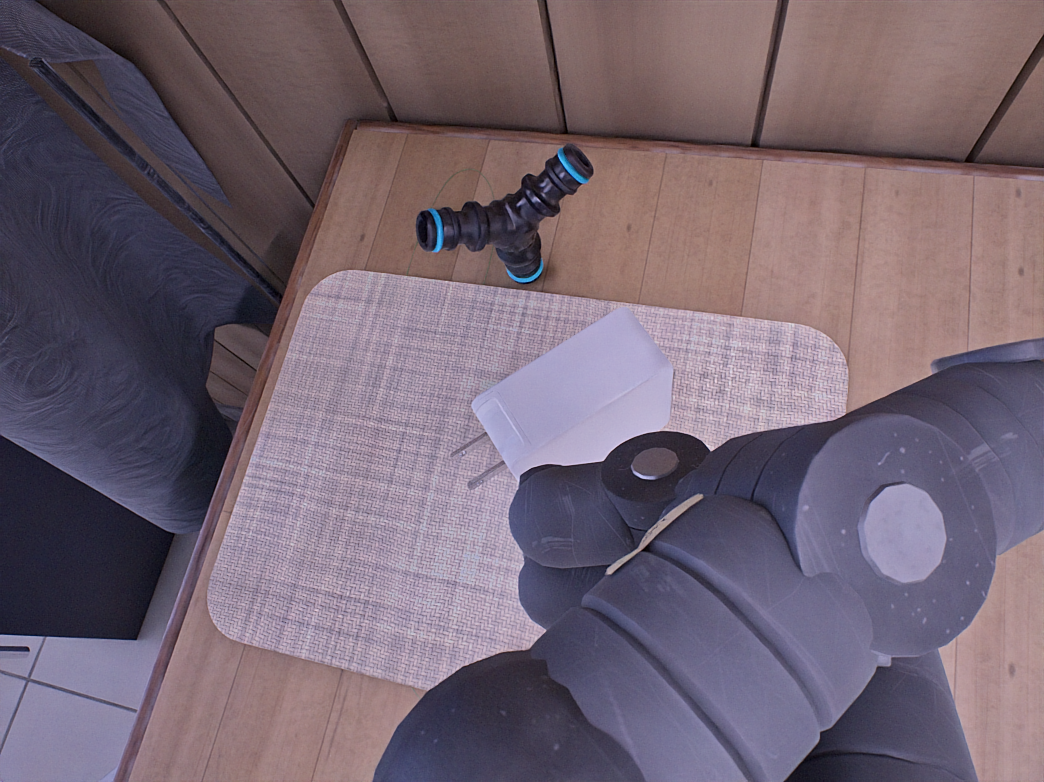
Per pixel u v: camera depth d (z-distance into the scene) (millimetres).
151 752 298
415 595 300
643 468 126
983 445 75
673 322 321
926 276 312
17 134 469
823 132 338
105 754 1154
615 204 349
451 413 324
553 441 244
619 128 365
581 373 248
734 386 307
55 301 451
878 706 80
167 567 1244
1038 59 278
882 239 321
